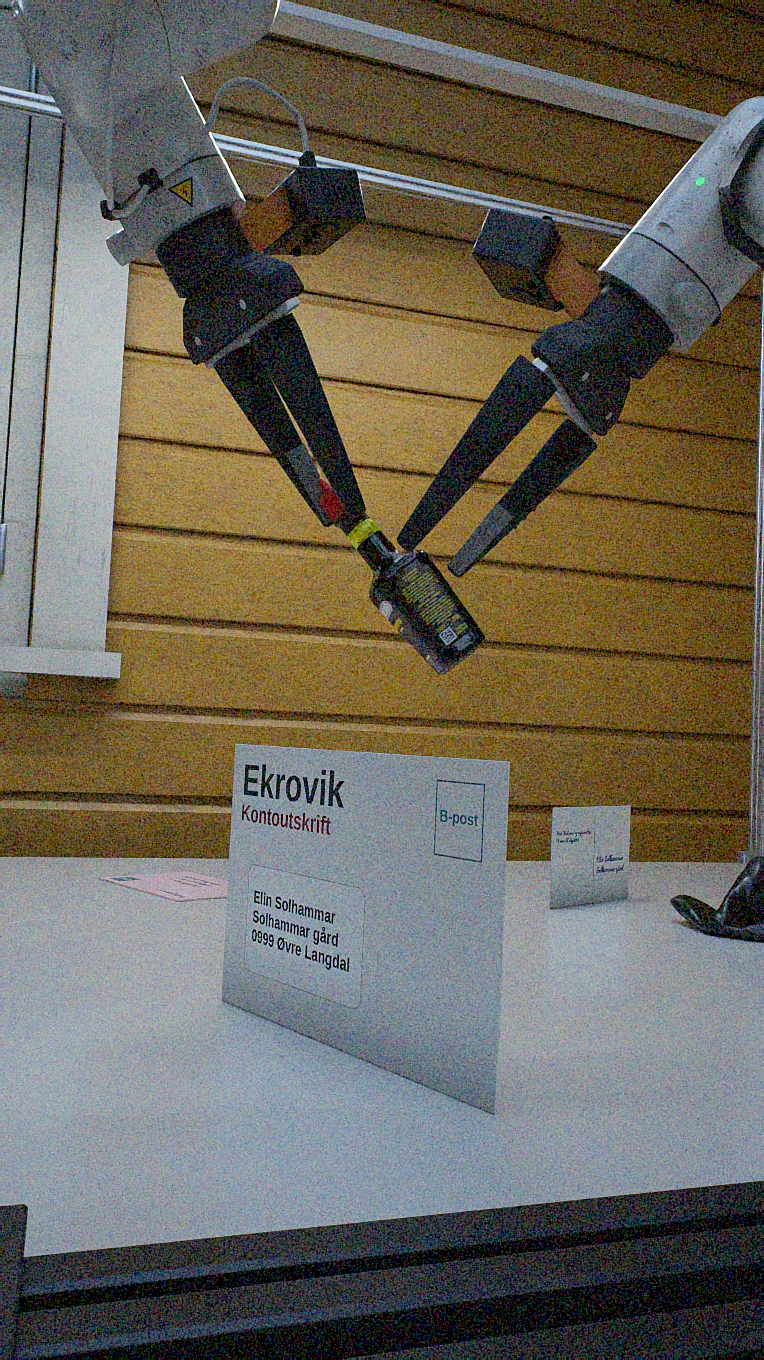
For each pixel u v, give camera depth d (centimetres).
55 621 137.4
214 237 59.8
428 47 115.1
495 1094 45.4
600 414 64.8
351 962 53.4
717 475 171.2
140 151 57.3
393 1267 25.4
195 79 148.4
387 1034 51.0
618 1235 27.3
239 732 145.9
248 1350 21.8
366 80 156.2
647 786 164.6
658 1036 59.0
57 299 139.4
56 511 138.1
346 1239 25.7
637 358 60.2
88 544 139.1
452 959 48.0
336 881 54.9
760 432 158.1
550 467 68.0
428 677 154.6
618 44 169.5
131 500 143.0
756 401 174.1
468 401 159.5
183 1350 21.4
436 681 154.9
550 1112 46.0
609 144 168.1
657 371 168.7
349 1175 38.5
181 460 145.3
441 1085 47.9
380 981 51.6
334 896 54.9
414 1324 23.0
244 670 146.5
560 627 161.4
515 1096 47.9
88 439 139.7
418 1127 43.5
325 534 150.9
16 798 137.5
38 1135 40.9
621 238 152.1
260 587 147.7
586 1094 48.6
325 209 63.3
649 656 166.7
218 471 146.7
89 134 57.9
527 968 75.2
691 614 168.4
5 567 138.8
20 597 139.2
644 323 59.3
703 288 56.6
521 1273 24.4
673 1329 22.4
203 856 143.6
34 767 137.6
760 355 159.1
